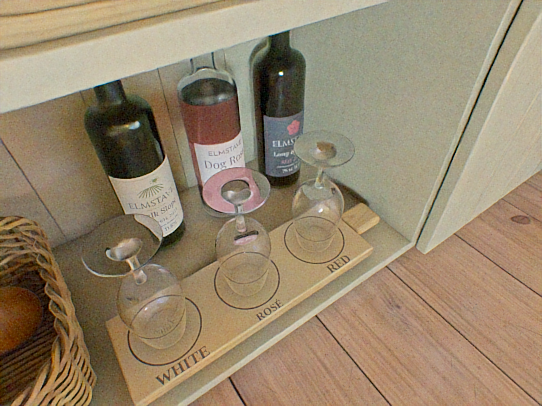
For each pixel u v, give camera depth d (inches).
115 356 16.15
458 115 14.59
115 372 15.65
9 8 4.92
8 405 10.68
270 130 20.35
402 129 17.34
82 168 18.83
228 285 17.31
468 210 20.25
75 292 18.54
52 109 16.35
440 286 22.13
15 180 17.22
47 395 11.72
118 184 16.63
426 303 21.48
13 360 15.92
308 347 19.66
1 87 5.08
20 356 16.00
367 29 16.62
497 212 26.30
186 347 15.25
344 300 21.60
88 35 5.52
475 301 21.35
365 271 18.95
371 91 17.99
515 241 24.39
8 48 5.16
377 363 18.98
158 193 17.54
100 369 15.76
